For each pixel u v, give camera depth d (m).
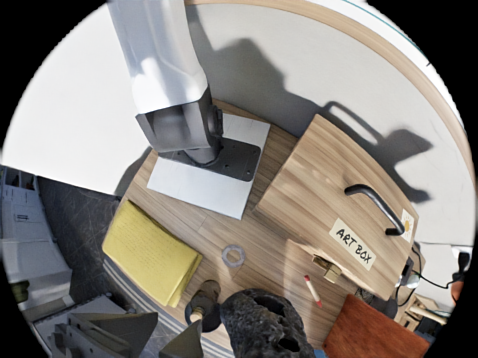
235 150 0.248
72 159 0.142
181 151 0.254
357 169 0.155
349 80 0.107
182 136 0.129
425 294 0.335
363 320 0.155
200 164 0.239
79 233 1.125
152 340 0.951
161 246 0.241
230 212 0.246
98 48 0.072
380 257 0.138
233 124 0.266
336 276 0.151
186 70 0.079
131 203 0.269
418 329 0.678
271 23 0.089
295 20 0.073
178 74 0.078
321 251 0.146
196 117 0.111
